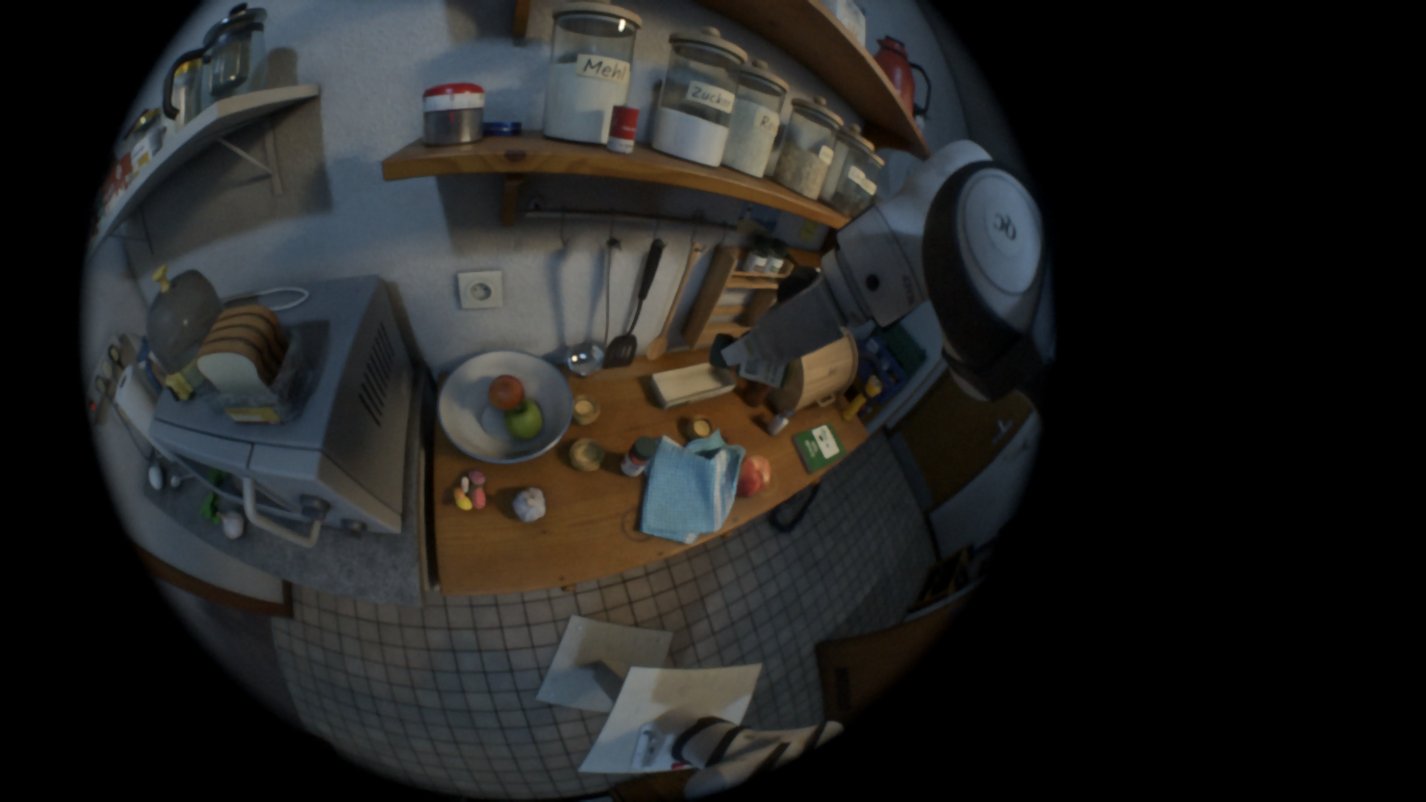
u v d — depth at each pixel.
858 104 0.313
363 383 0.329
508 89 0.325
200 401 0.177
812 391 0.609
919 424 1.144
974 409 0.587
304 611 0.516
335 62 0.216
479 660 0.624
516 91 0.330
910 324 1.078
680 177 0.262
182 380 0.152
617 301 0.633
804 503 1.187
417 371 0.599
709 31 0.208
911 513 0.891
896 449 1.336
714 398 0.680
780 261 0.578
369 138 0.316
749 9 0.200
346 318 0.335
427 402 0.614
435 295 0.526
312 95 0.223
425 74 0.280
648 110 0.378
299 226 0.359
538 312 0.608
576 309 0.624
